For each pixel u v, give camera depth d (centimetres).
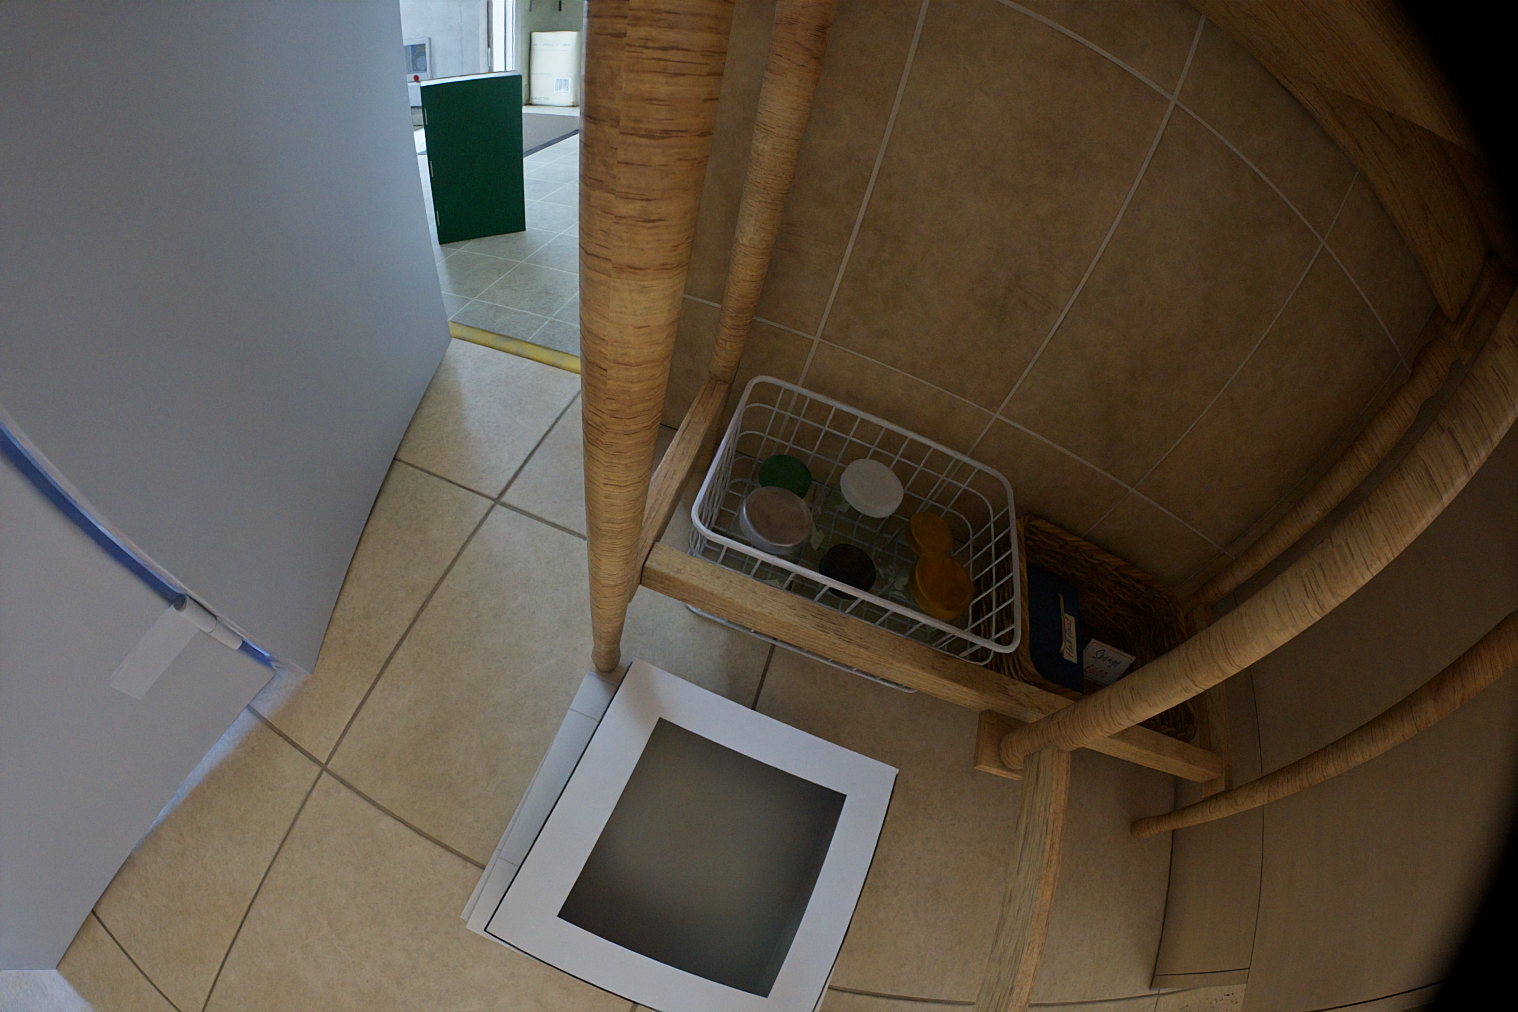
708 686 46.8
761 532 42.1
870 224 37.1
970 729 45.5
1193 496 37.8
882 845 38.7
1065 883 34.9
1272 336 22.0
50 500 15.9
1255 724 30.2
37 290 11.1
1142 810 38.7
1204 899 25.4
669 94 10.1
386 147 39.2
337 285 38.8
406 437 61.0
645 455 22.3
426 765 39.8
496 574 51.4
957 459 51.2
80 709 20.5
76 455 16.0
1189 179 19.4
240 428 30.2
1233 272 21.6
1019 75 22.0
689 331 53.4
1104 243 27.9
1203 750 29.4
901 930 33.8
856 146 32.5
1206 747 31.6
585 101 11.0
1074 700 35.6
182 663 29.1
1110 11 13.9
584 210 13.8
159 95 13.4
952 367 43.7
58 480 15.5
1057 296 33.5
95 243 13.8
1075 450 43.0
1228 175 16.7
